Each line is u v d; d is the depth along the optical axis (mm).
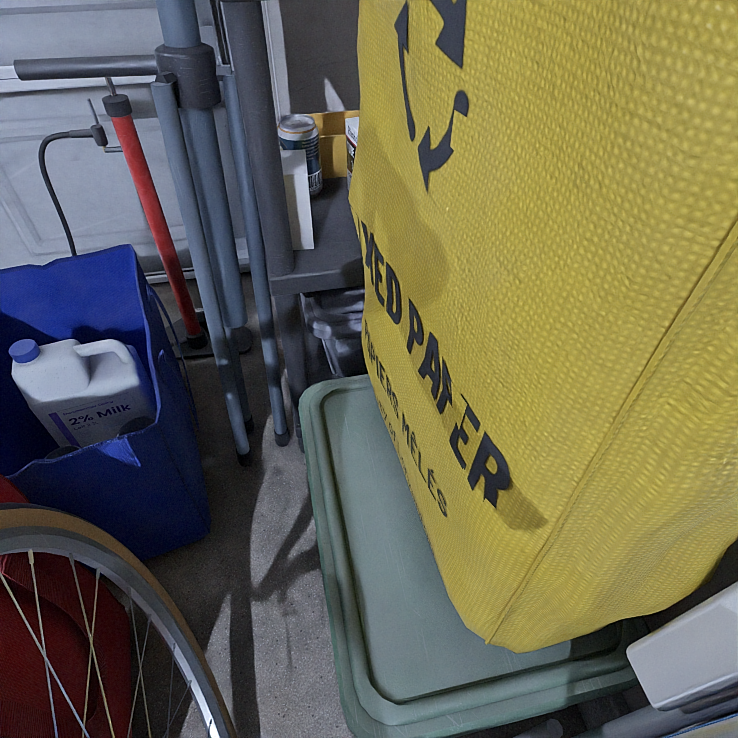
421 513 539
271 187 634
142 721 755
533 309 243
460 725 477
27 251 1349
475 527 368
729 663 329
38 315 996
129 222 1349
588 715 740
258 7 506
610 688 499
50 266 926
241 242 1402
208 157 662
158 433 690
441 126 290
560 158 211
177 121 600
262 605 866
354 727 478
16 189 1232
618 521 277
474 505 357
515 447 293
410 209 358
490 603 425
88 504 719
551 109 211
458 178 287
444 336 337
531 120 226
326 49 1161
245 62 532
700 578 356
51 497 692
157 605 650
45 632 540
